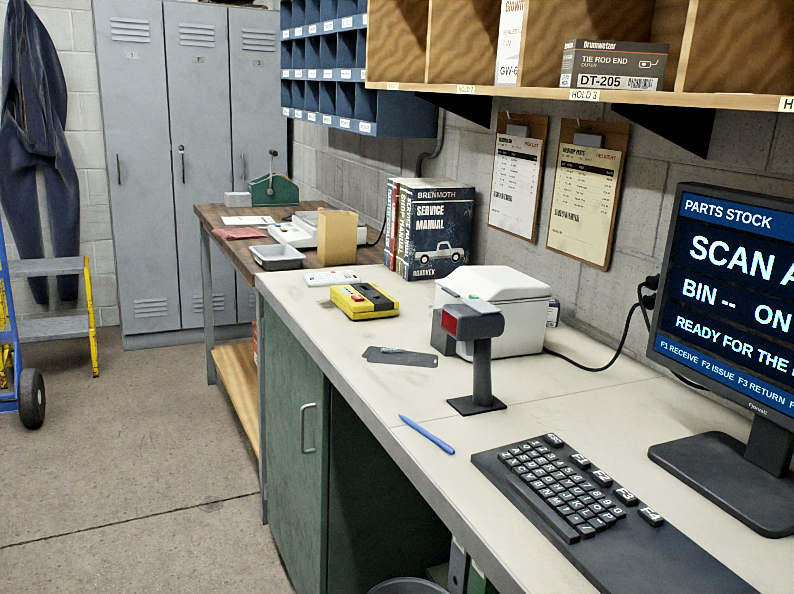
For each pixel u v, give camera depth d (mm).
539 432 1052
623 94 944
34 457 2510
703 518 855
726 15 842
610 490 874
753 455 963
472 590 1535
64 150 3353
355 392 1159
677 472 939
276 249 2092
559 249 1549
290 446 1738
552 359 1347
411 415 1086
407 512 1636
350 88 2269
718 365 957
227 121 3351
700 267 971
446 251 1857
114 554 2025
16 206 3381
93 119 3489
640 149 1313
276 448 1896
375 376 1225
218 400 3029
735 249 915
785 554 795
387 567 1665
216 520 2205
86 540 2079
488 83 1548
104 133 3148
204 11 3150
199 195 3405
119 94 3104
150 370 3301
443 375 1244
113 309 3835
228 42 3258
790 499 883
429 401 1138
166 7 3076
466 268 1397
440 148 2053
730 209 916
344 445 1491
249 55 3298
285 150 3524
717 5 831
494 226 1799
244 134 3407
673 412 1144
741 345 919
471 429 1051
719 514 866
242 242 2268
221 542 2102
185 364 3391
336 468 1501
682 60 845
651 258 1318
